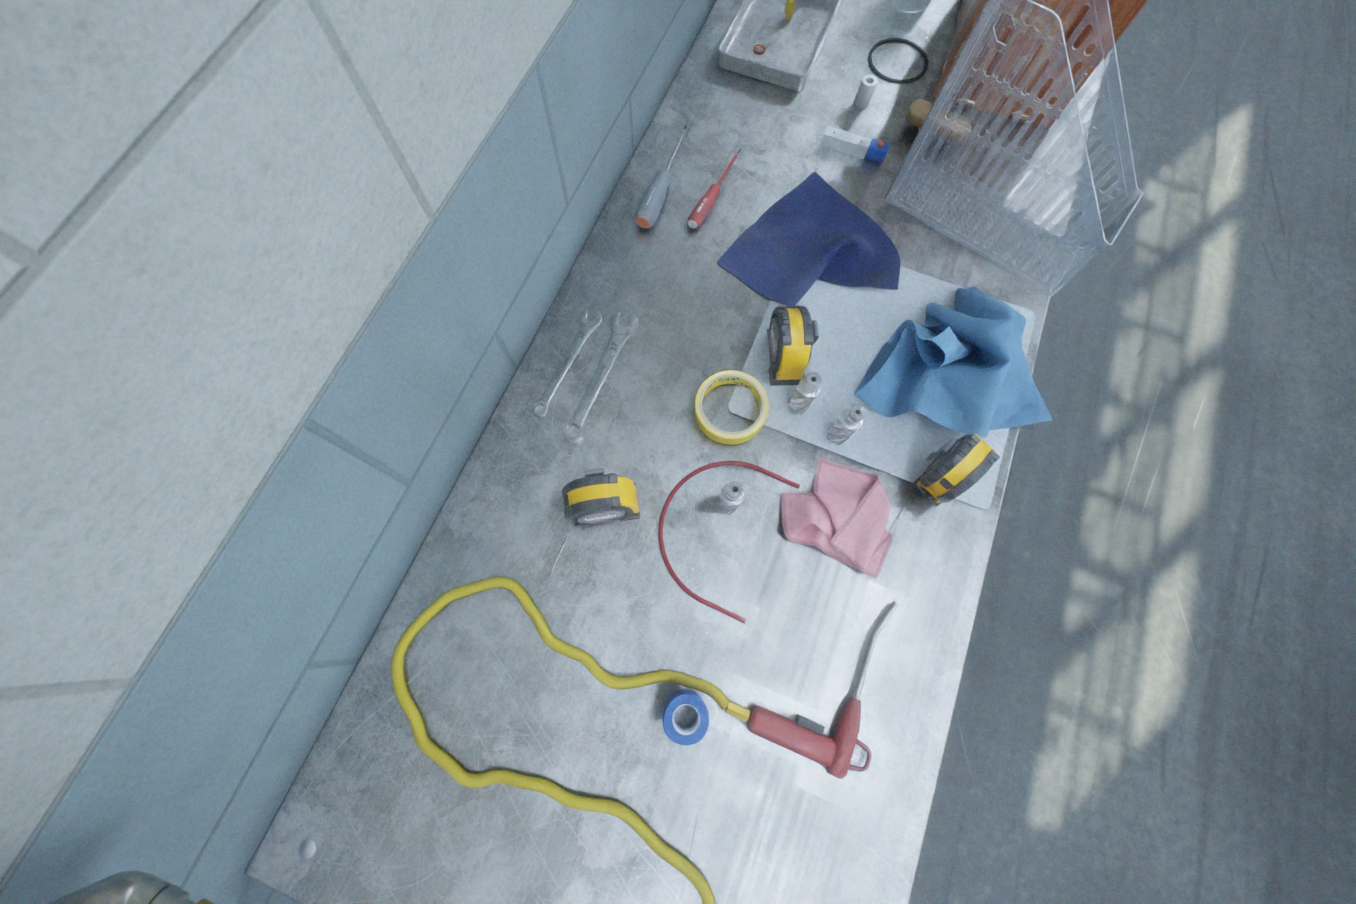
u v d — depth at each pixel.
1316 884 1.358
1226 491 1.655
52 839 0.372
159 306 0.311
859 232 0.853
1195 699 1.483
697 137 0.914
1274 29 2.225
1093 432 1.711
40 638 0.317
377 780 0.633
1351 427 1.715
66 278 0.267
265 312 0.375
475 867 0.608
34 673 0.321
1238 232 1.932
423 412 0.604
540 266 0.741
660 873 0.606
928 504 0.729
